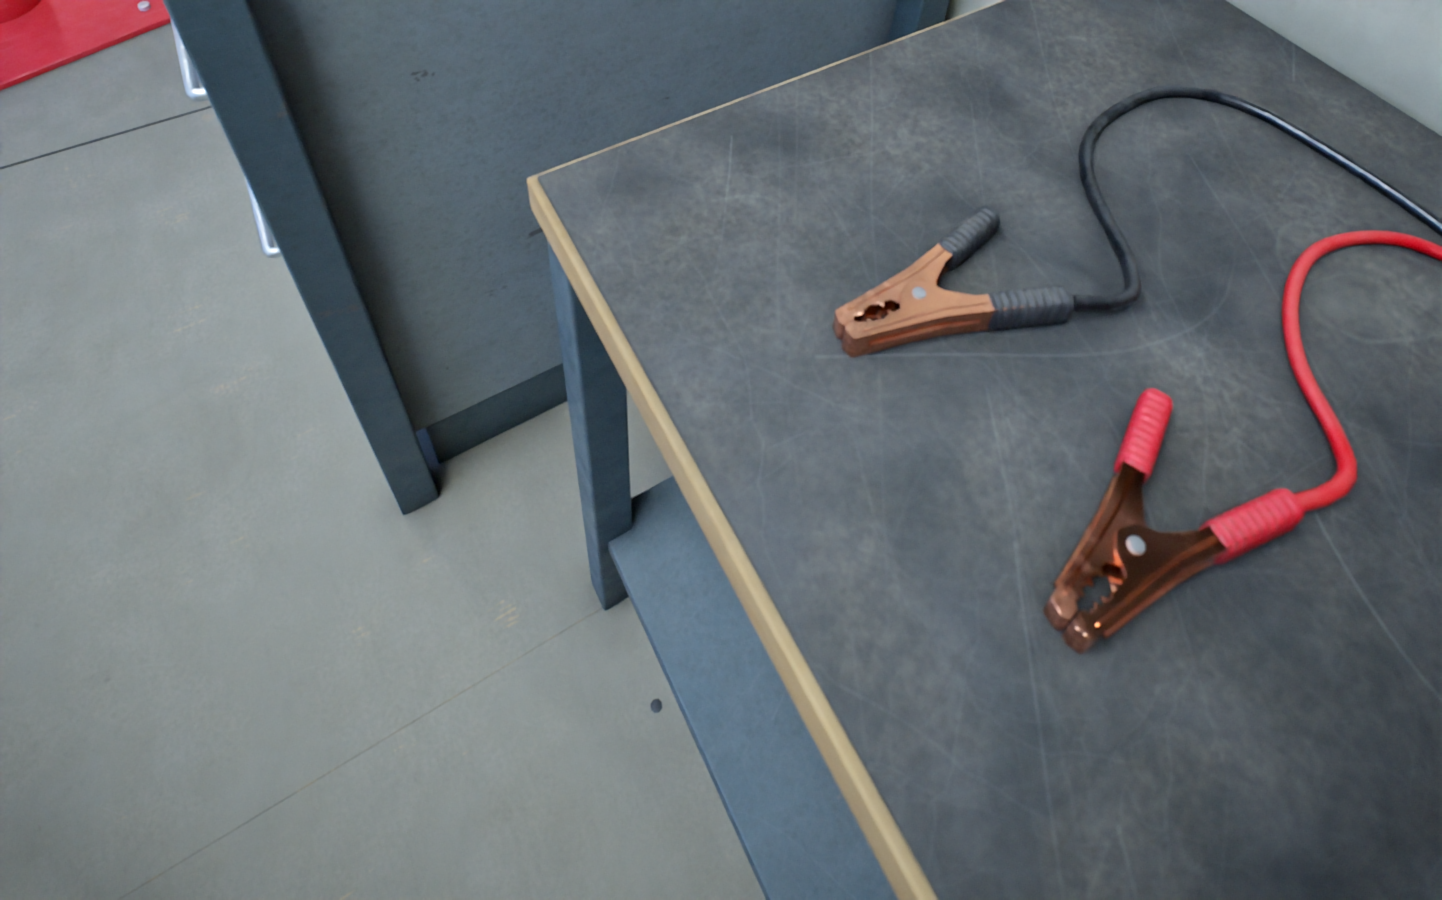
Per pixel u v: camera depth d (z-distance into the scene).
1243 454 0.384
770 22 0.808
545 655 0.846
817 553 0.345
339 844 0.738
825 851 0.622
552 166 0.773
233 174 1.271
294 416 1.009
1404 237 0.471
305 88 0.597
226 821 0.745
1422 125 0.549
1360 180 0.511
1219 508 0.366
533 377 0.968
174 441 0.982
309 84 0.596
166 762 0.773
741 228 0.463
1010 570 0.344
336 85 0.608
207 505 0.933
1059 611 0.321
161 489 0.943
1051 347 0.419
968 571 0.343
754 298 0.431
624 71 0.747
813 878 0.611
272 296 1.125
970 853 0.281
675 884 0.729
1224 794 0.295
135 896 0.709
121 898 0.707
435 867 0.730
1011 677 0.317
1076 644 0.321
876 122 0.528
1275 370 0.415
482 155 0.721
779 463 0.371
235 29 0.507
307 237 0.630
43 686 0.809
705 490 0.365
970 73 0.565
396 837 0.743
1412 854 0.285
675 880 0.731
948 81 0.558
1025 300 0.414
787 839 0.626
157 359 1.053
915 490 0.366
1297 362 0.411
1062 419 0.392
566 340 0.568
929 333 0.415
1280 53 0.596
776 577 0.338
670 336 0.414
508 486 0.962
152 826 0.741
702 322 0.420
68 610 0.855
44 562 0.885
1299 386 0.410
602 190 0.478
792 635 0.325
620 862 0.738
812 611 0.330
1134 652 0.325
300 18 0.564
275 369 1.051
